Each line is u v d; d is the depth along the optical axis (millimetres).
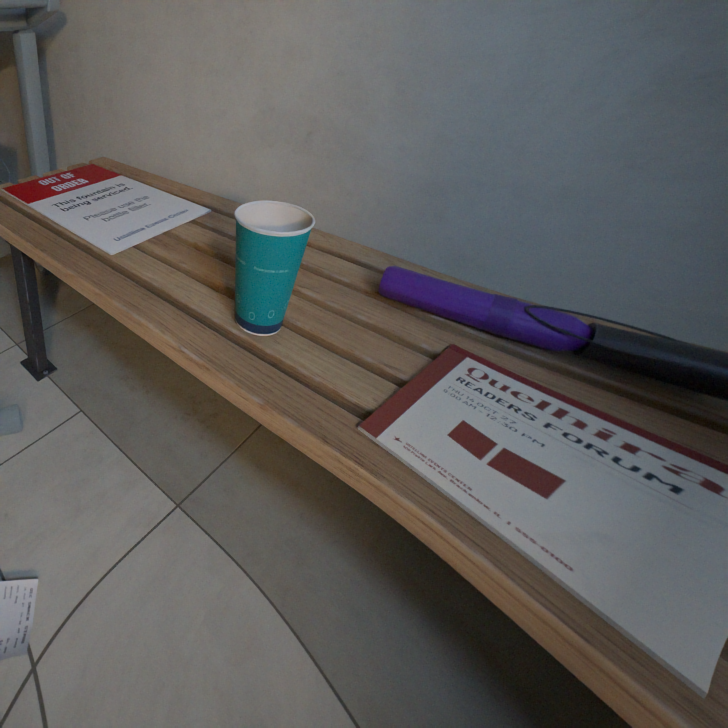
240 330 600
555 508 401
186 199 1026
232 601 685
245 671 637
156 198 1005
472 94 630
